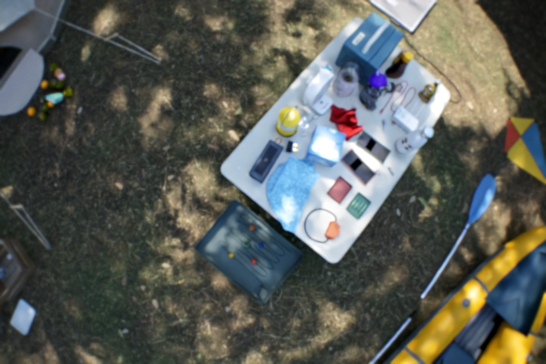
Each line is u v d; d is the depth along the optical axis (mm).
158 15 2094
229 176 1249
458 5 2143
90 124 1994
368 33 1124
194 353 1831
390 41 1122
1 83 1833
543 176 1966
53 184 1942
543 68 2087
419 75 1307
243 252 1900
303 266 1901
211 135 1988
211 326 1854
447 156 1978
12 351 1796
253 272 1887
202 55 2051
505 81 2063
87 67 2044
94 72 2041
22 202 1929
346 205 1239
